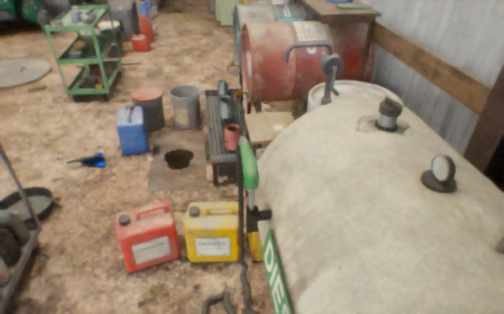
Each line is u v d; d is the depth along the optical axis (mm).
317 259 1035
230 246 2112
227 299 1960
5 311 1913
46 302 1961
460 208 951
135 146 3107
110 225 2448
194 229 2018
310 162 1300
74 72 4738
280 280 1153
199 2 8551
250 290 2020
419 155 1162
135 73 4746
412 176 1071
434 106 2224
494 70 1752
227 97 3096
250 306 1928
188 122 3510
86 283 2065
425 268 831
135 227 2002
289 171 1362
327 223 1077
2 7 5648
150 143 3322
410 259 862
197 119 3564
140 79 4580
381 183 1076
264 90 2412
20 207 2576
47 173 2919
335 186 1151
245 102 4075
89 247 2286
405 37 2169
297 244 1140
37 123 3596
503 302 729
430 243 875
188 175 2923
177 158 3120
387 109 1242
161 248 2097
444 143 1330
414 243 889
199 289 2043
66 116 3728
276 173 1434
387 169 1115
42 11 5913
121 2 6102
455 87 1753
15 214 2044
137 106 3329
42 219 2472
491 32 1746
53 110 3834
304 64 2344
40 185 2790
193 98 3382
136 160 3091
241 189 1786
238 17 2923
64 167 2990
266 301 1987
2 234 1912
